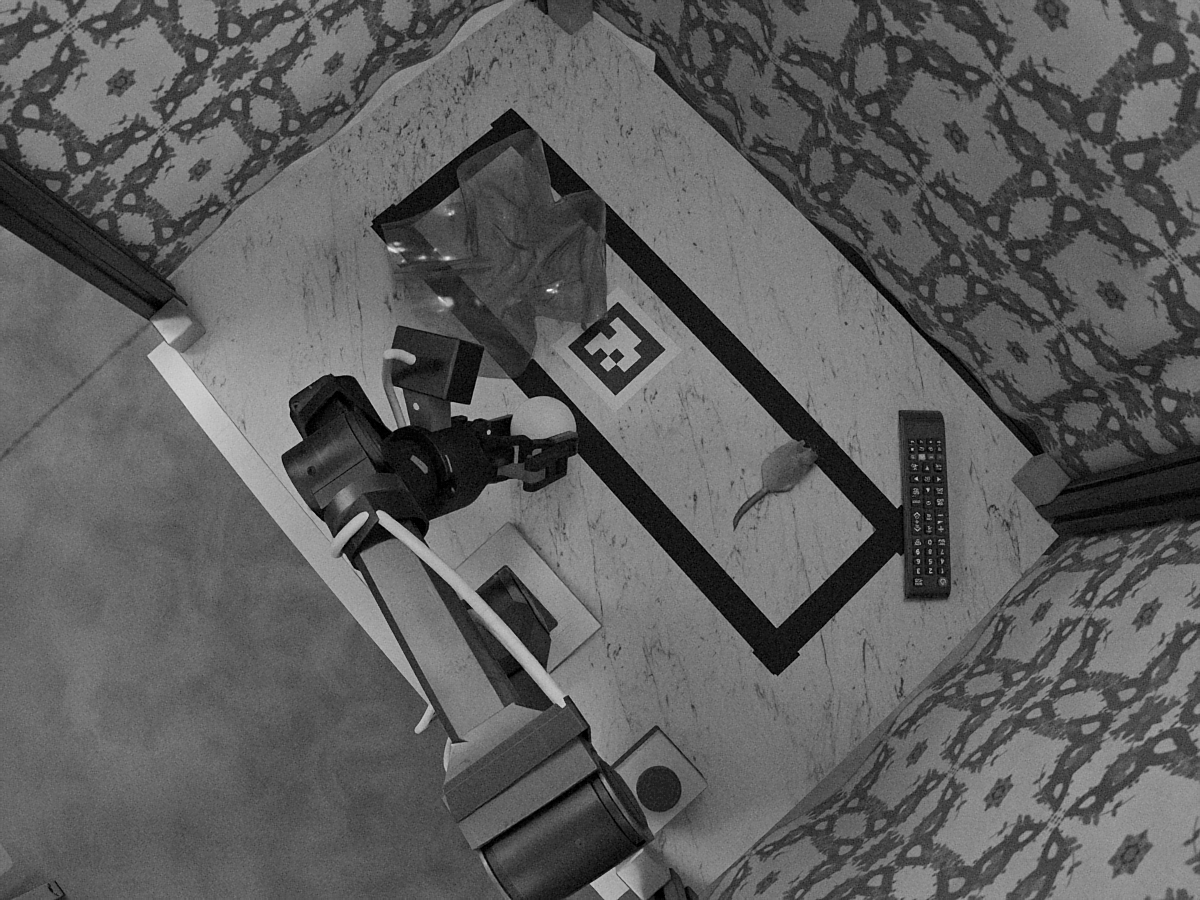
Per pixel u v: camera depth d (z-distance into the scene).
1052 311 0.737
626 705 0.871
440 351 0.660
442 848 1.667
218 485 1.790
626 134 0.975
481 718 0.483
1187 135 0.484
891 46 0.645
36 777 1.681
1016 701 0.687
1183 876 0.372
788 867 0.742
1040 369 0.808
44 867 1.648
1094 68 0.509
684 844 0.847
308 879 1.654
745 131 0.928
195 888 1.647
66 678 1.719
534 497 0.906
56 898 1.602
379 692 1.720
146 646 1.732
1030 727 0.626
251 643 1.735
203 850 1.661
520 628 0.693
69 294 1.863
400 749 1.701
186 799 1.679
